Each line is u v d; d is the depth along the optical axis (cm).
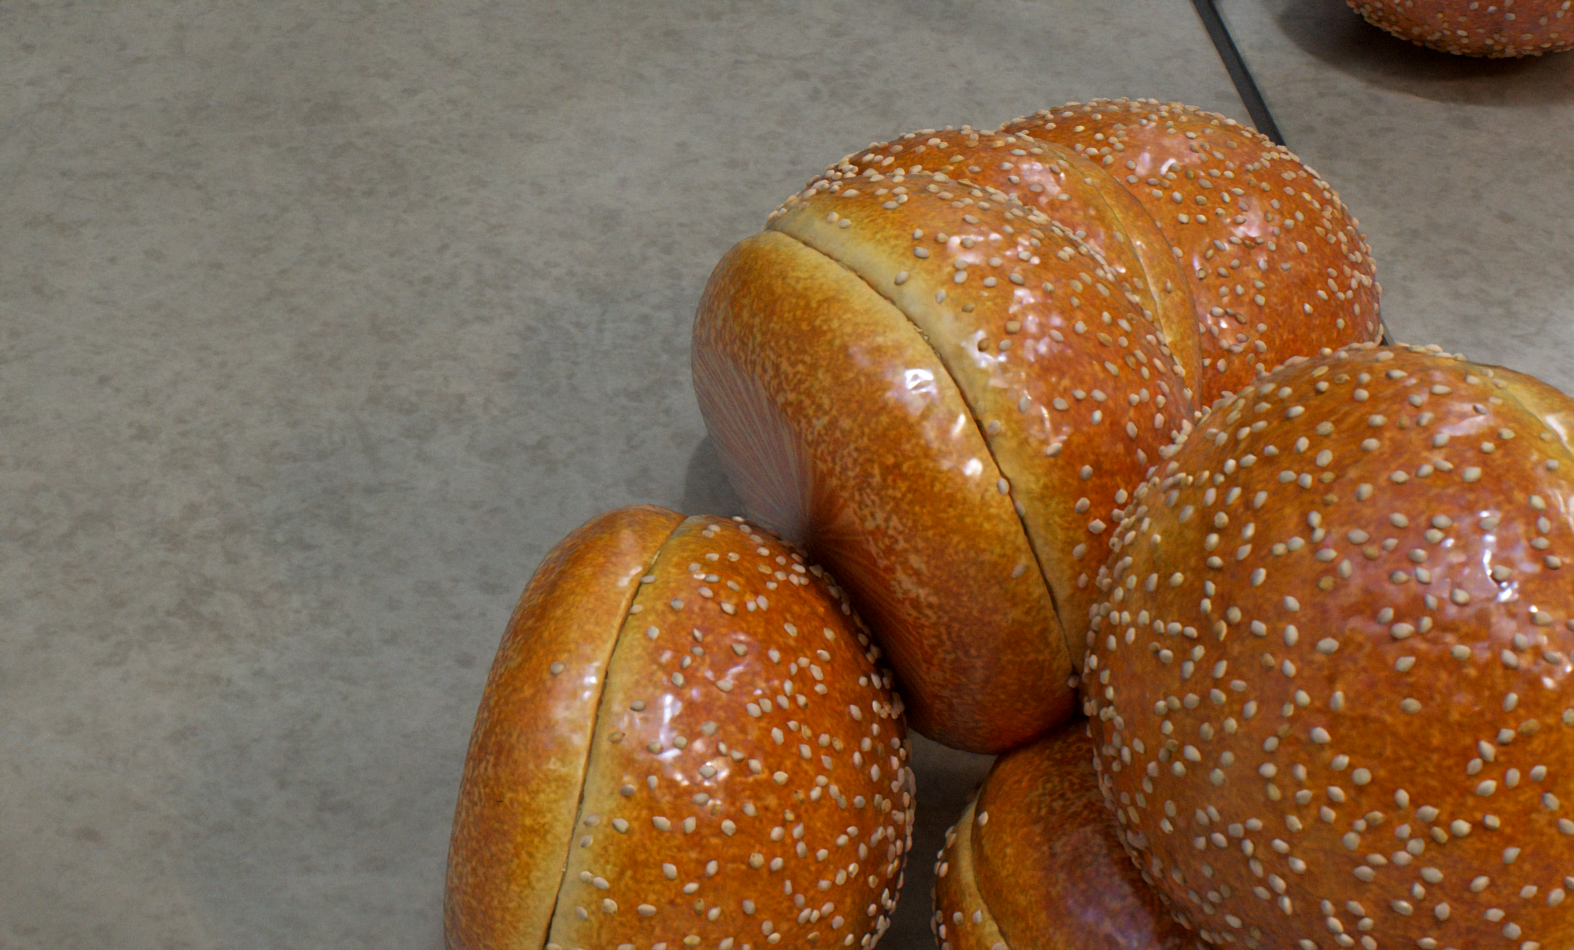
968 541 53.5
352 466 73.3
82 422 74.9
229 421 74.8
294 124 84.3
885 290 54.9
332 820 64.7
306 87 85.7
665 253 79.3
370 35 87.6
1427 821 45.5
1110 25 86.8
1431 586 45.8
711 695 53.7
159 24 88.4
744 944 53.5
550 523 71.5
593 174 82.1
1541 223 79.0
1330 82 84.2
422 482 72.8
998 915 54.0
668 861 53.0
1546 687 45.1
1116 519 53.6
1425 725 45.5
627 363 76.0
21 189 82.4
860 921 55.2
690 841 53.1
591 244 79.7
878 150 66.9
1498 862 45.4
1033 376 53.6
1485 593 45.5
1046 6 87.6
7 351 77.1
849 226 56.1
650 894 53.1
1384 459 47.0
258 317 77.8
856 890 54.8
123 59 87.1
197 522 72.0
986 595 53.8
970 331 53.9
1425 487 46.5
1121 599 50.0
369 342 76.9
